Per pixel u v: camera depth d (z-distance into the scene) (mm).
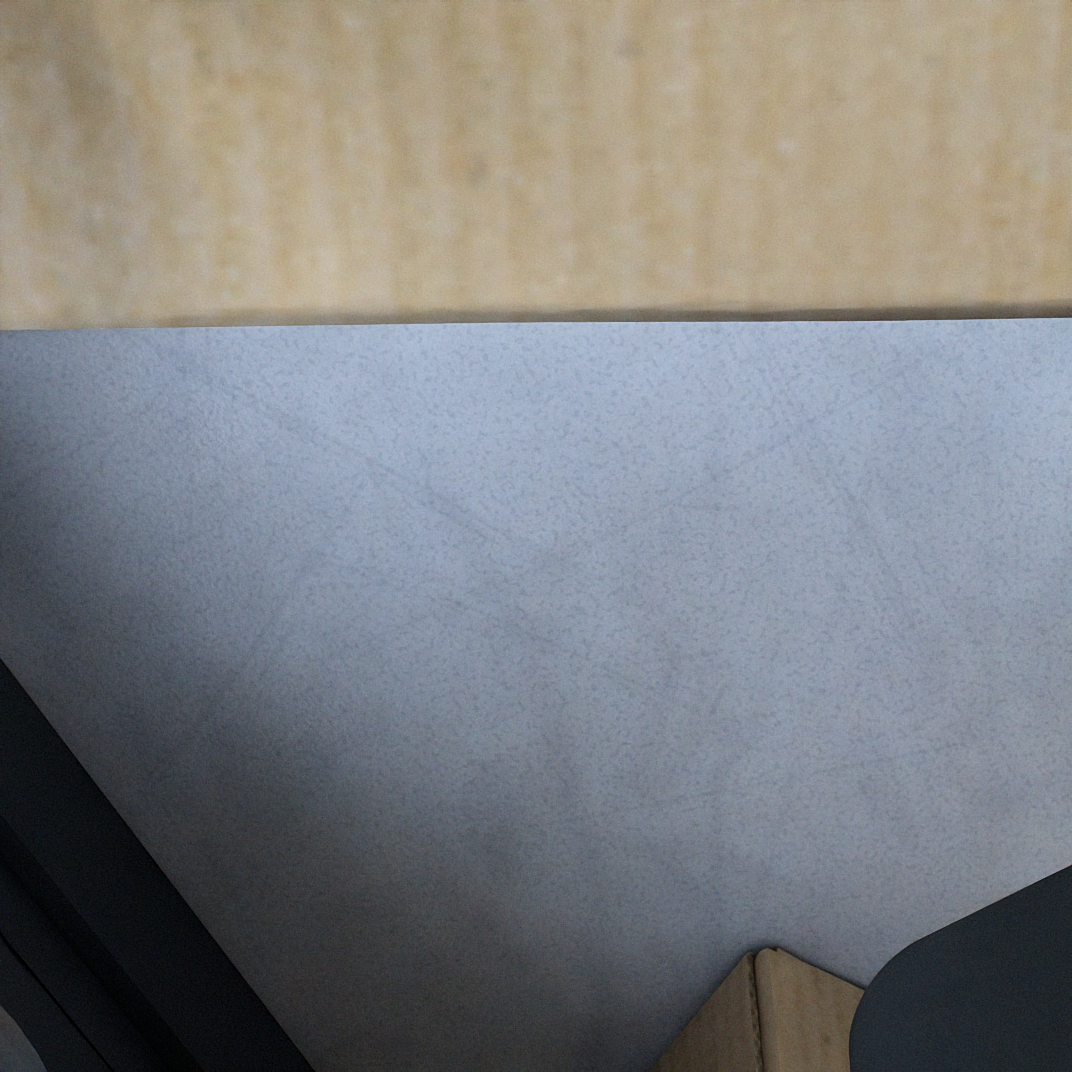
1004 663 248
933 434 235
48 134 107
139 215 109
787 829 260
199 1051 254
